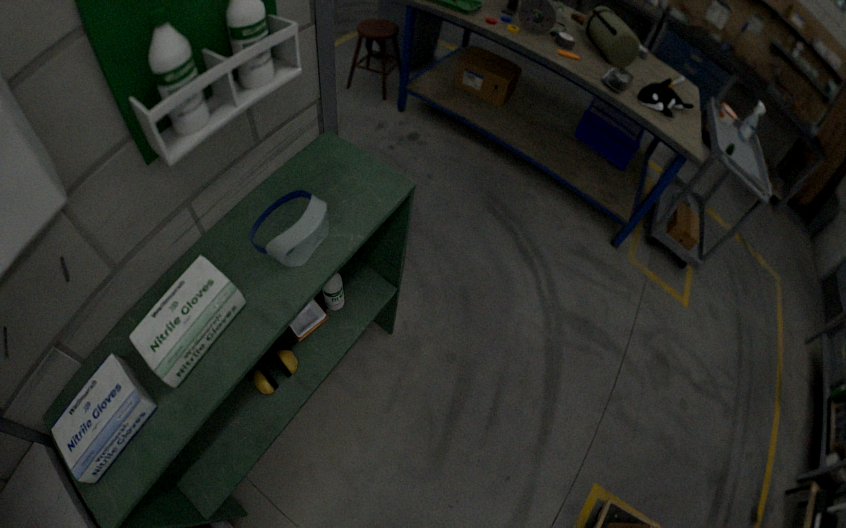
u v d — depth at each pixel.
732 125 1.592
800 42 1.609
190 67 0.440
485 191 2.104
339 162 0.886
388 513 1.259
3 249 0.252
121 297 0.622
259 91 0.578
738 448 1.376
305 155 0.892
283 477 1.292
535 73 2.902
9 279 0.365
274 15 0.577
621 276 1.889
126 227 0.562
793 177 2.290
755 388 1.560
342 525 1.221
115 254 0.564
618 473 1.354
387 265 1.210
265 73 0.569
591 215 2.097
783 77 2.016
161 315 0.586
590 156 2.067
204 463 0.928
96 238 0.509
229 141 0.687
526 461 1.386
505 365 1.596
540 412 1.495
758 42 2.039
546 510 1.280
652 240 1.977
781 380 1.584
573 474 1.357
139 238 0.602
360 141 2.234
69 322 0.518
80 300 0.525
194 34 0.467
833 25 1.220
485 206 2.046
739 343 1.717
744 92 2.490
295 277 0.722
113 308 0.612
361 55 2.785
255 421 1.013
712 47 2.116
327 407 1.452
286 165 0.871
